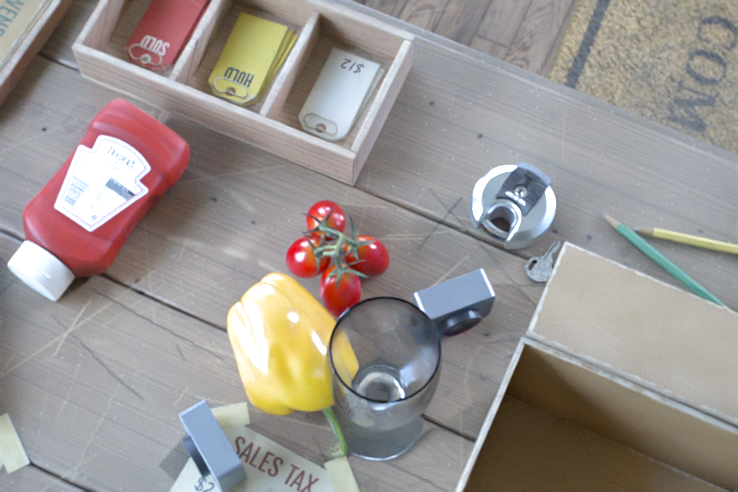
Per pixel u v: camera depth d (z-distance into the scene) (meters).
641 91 2.153
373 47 1.091
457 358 1.004
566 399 0.939
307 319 0.922
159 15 1.108
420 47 1.113
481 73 1.105
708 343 0.893
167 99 1.057
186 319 1.009
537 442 0.975
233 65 1.088
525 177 1.035
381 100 1.034
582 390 0.907
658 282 0.924
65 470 0.959
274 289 0.925
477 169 1.069
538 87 1.101
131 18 1.109
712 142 2.117
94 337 1.001
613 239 1.047
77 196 0.992
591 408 0.933
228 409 0.981
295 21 1.107
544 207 1.028
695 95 2.152
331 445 0.968
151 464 0.963
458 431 0.982
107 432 0.972
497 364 1.003
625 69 2.168
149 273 1.024
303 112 1.075
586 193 1.063
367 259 0.990
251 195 1.053
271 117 1.053
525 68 2.173
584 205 1.059
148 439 0.971
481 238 1.046
